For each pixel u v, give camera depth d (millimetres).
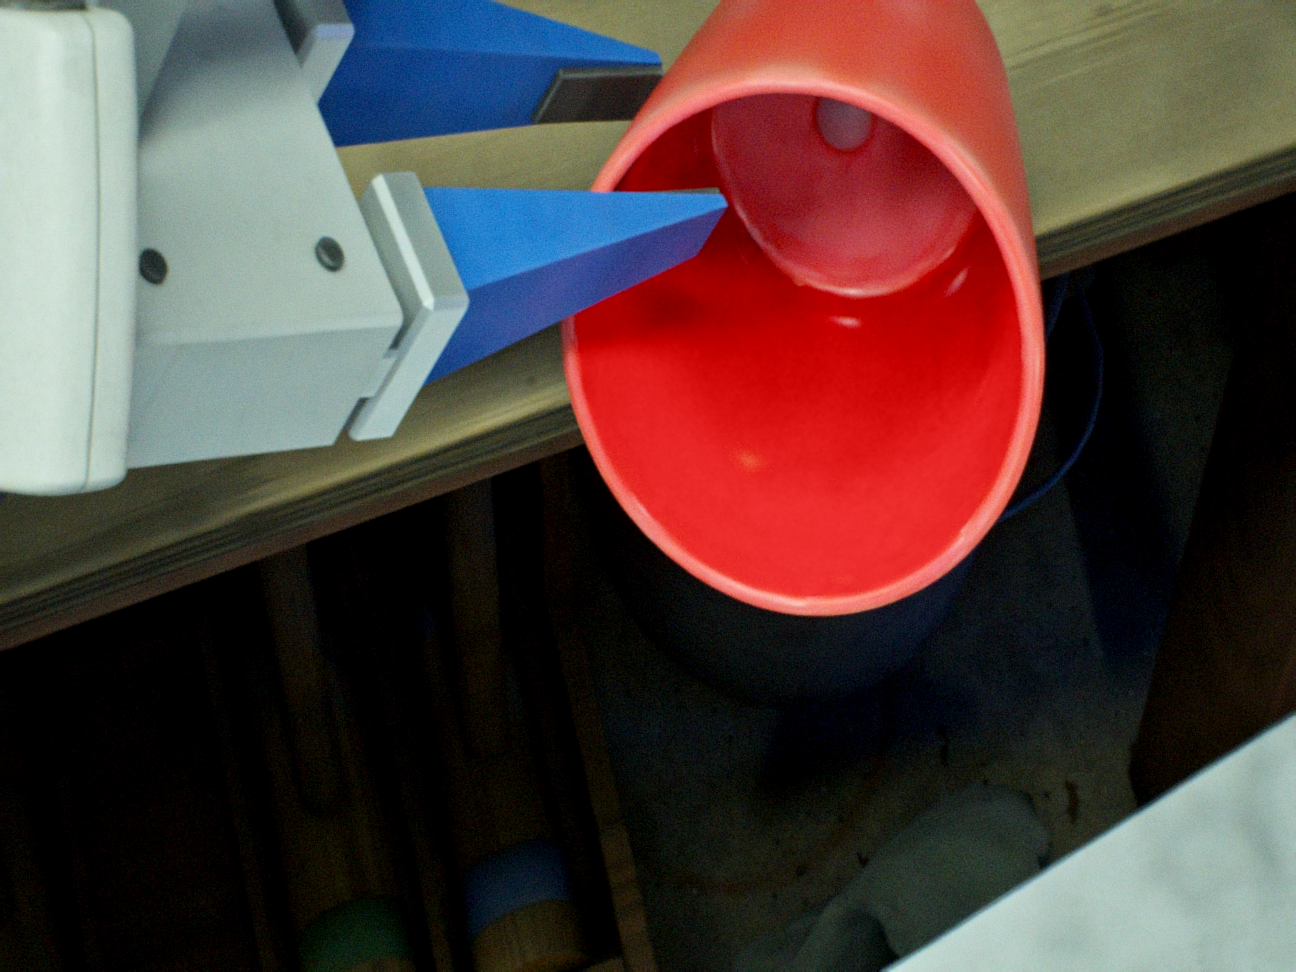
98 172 619
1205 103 1018
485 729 1698
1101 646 1832
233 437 725
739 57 799
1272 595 1497
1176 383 1880
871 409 877
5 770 1727
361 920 1698
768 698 1812
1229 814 991
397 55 778
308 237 724
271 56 745
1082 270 1733
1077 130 1015
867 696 1823
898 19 823
